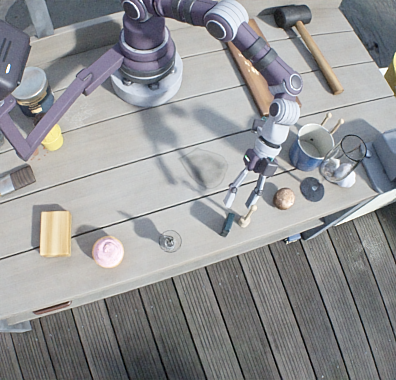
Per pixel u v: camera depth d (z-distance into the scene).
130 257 0.760
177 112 0.873
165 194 0.808
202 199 0.810
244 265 1.630
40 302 0.716
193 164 0.834
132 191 0.805
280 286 1.611
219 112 0.881
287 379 1.484
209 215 0.799
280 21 0.960
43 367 1.428
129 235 0.774
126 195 0.801
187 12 0.581
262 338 1.535
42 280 0.731
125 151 0.832
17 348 1.442
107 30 0.872
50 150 0.820
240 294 1.589
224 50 0.944
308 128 0.812
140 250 0.766
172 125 0.861
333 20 1.021
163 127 0.857
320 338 1.548
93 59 0.907
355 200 0.835
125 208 0.792
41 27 0.781
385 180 0.843
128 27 0.692
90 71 0.748
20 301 0.713
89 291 0.732
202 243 0.780
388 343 1.553
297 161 0.822
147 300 1.555
